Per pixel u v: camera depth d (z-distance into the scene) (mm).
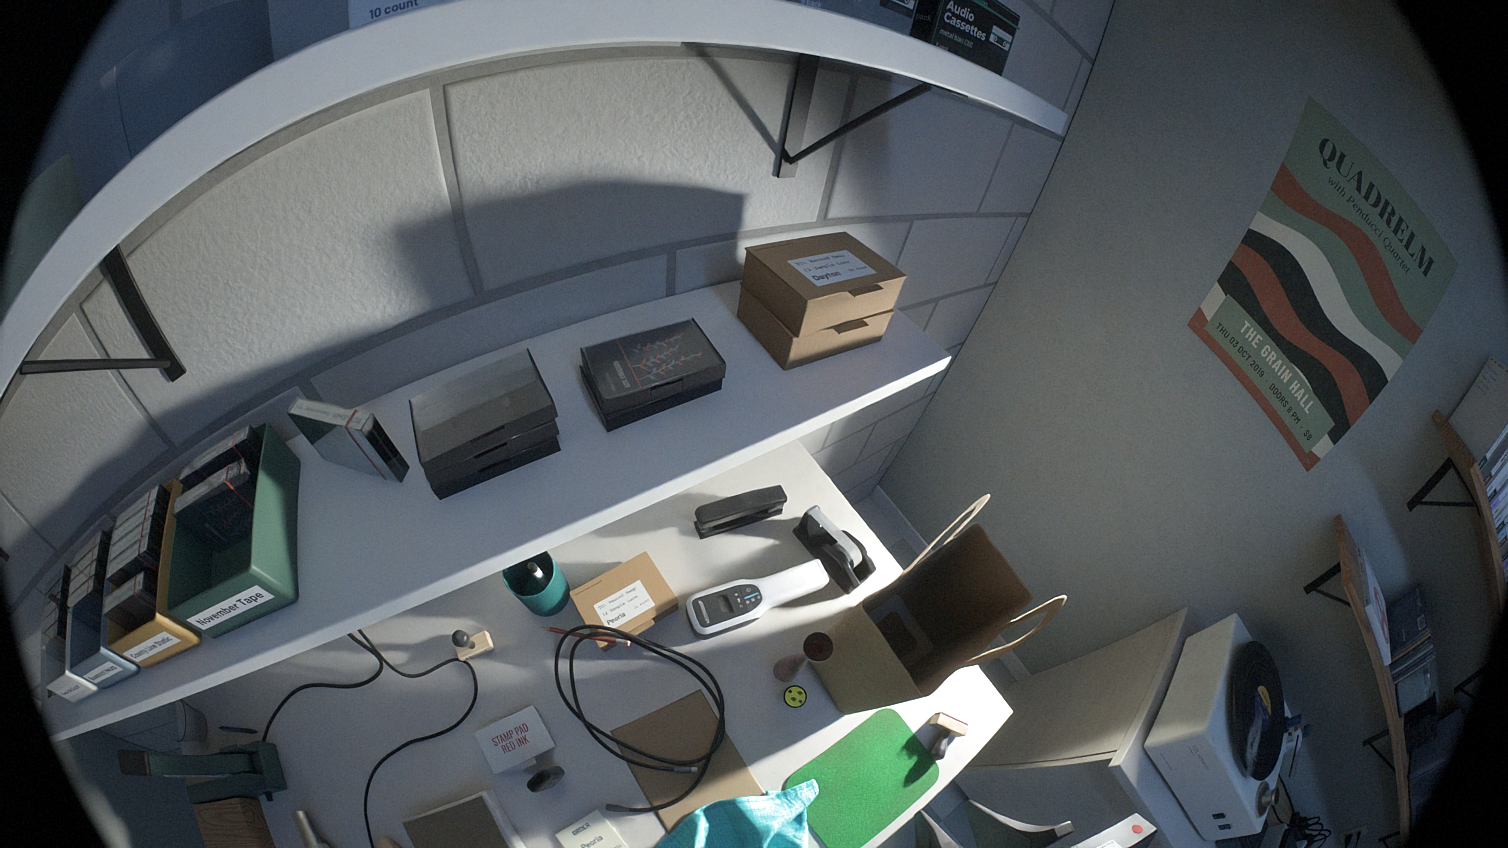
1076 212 719
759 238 488
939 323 945
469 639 500
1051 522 1048
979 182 629
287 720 336
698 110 330
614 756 484
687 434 357
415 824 311
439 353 352
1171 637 650
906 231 627
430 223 266
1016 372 1018
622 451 337
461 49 77
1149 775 432
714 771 492
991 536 1262
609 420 338
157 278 95
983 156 581
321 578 215
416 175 231
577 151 301
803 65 334
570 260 375
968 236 741
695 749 510
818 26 130
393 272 270
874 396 432
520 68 222
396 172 218
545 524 288
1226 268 470
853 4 174
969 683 608
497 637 557
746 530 748
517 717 477
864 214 550
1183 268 556
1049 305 871
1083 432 894
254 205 145
